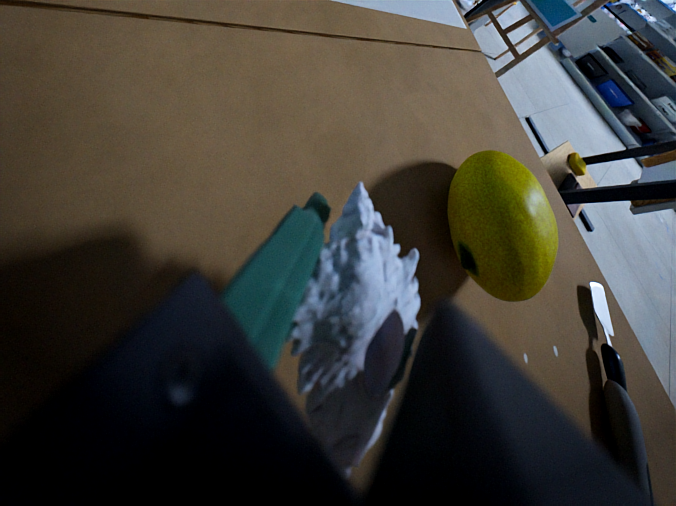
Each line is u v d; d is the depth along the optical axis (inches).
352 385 2.65
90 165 3.77
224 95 5.44
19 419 2.50
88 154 3.83
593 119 103.42
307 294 2.61
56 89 4.06
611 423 5.56
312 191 5.25
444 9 15.96
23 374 2.63
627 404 5.67
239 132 5.16
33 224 3.20
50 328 2.86
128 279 3.35
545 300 6.80
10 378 2.59
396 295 3.02
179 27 5.80
